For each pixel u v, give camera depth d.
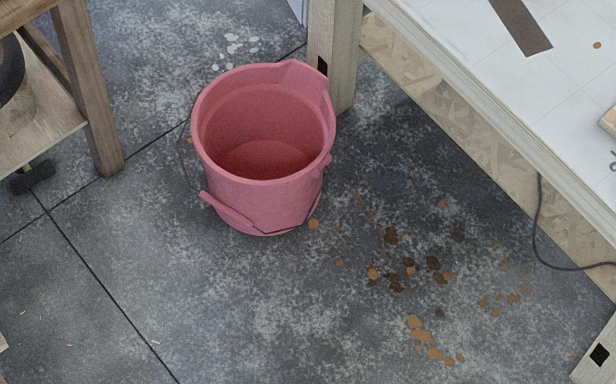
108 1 2.918
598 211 1.846
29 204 2.607
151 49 2.840
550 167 1.898
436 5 1.920
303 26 2.887
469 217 2.618
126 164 2.668
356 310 2.494
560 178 1.890
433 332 2.471
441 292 2.520
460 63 1.863
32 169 2.617
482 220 2.615
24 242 2.556
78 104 2.404
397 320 2.484
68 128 2.403
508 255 2.571
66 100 2.440
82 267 2.529
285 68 2.474
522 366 2.434
